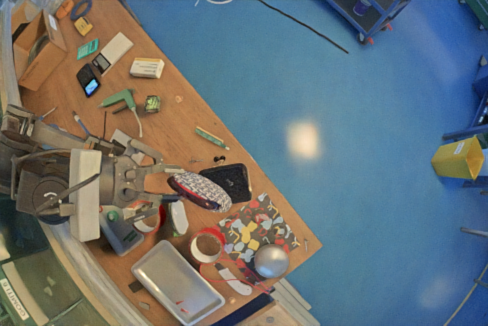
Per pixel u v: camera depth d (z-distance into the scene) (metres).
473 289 1.525
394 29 1.666
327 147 1.604
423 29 1.676
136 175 0.308
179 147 0.697
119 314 0.392
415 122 1.619
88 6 0.713
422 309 1.528
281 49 1.640
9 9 0.469
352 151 1.603
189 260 0.680
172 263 0.676
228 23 1.651
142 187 0.323
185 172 0.397
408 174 1.596
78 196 0.166
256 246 0.682
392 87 1.632
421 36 1.669
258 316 0.672
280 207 0.689
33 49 0.677
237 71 1.629
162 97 0.705
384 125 1.615
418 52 1.657
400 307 1.534
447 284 1.539
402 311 1.531
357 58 1.642
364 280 1.553
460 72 1.657
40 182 0.161
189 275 0.674
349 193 1.588
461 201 1.584
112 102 0.681
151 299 0.671
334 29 1.655
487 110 1.384
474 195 1.587
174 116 0.702
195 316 0.658
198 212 0.688
